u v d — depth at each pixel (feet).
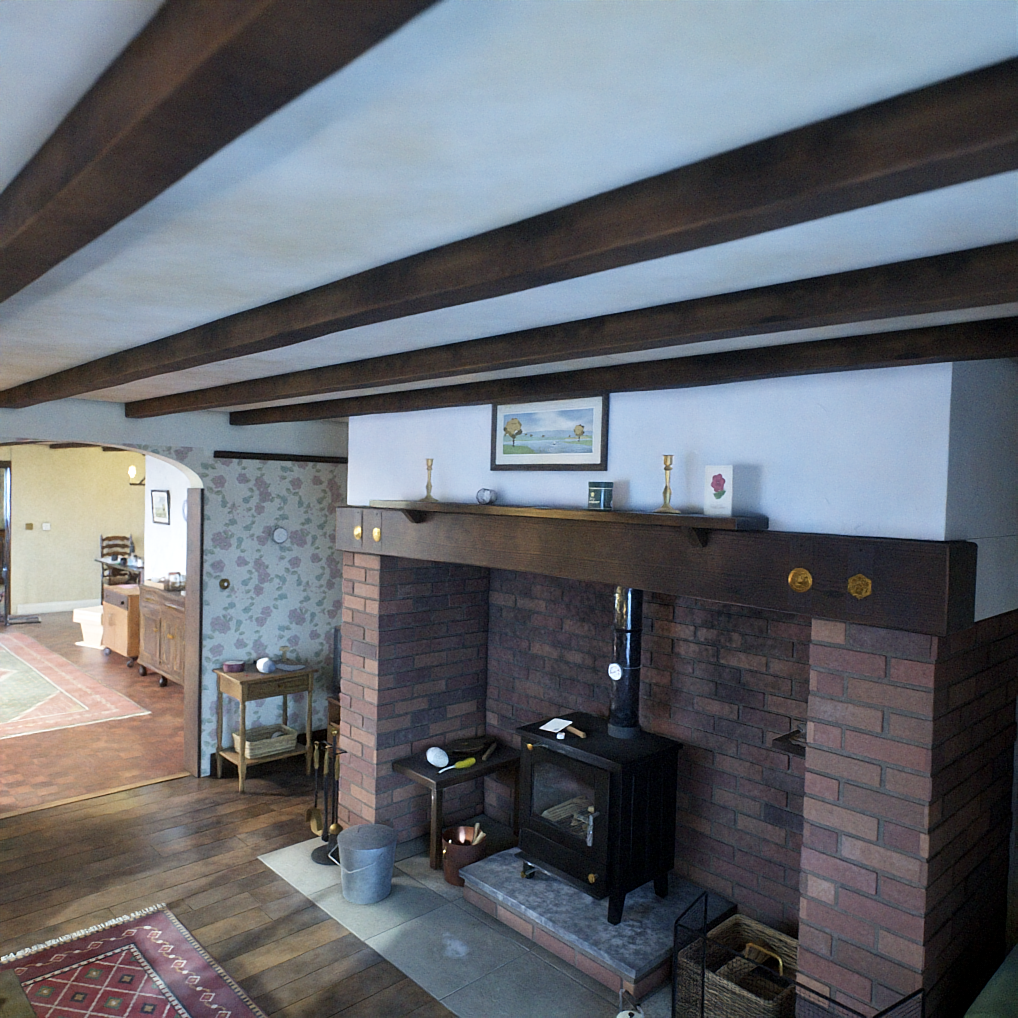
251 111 2.422
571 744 10.624
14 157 3.488
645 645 11.858
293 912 11.098
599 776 10.157
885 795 7.009
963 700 7.209
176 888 11.669
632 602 10.890
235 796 15.124
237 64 2.145
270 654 17.012
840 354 6.967
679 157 3.311
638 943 9.753
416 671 13.372
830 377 7.414
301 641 17.512
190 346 7.328
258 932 10.583
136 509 37.287
